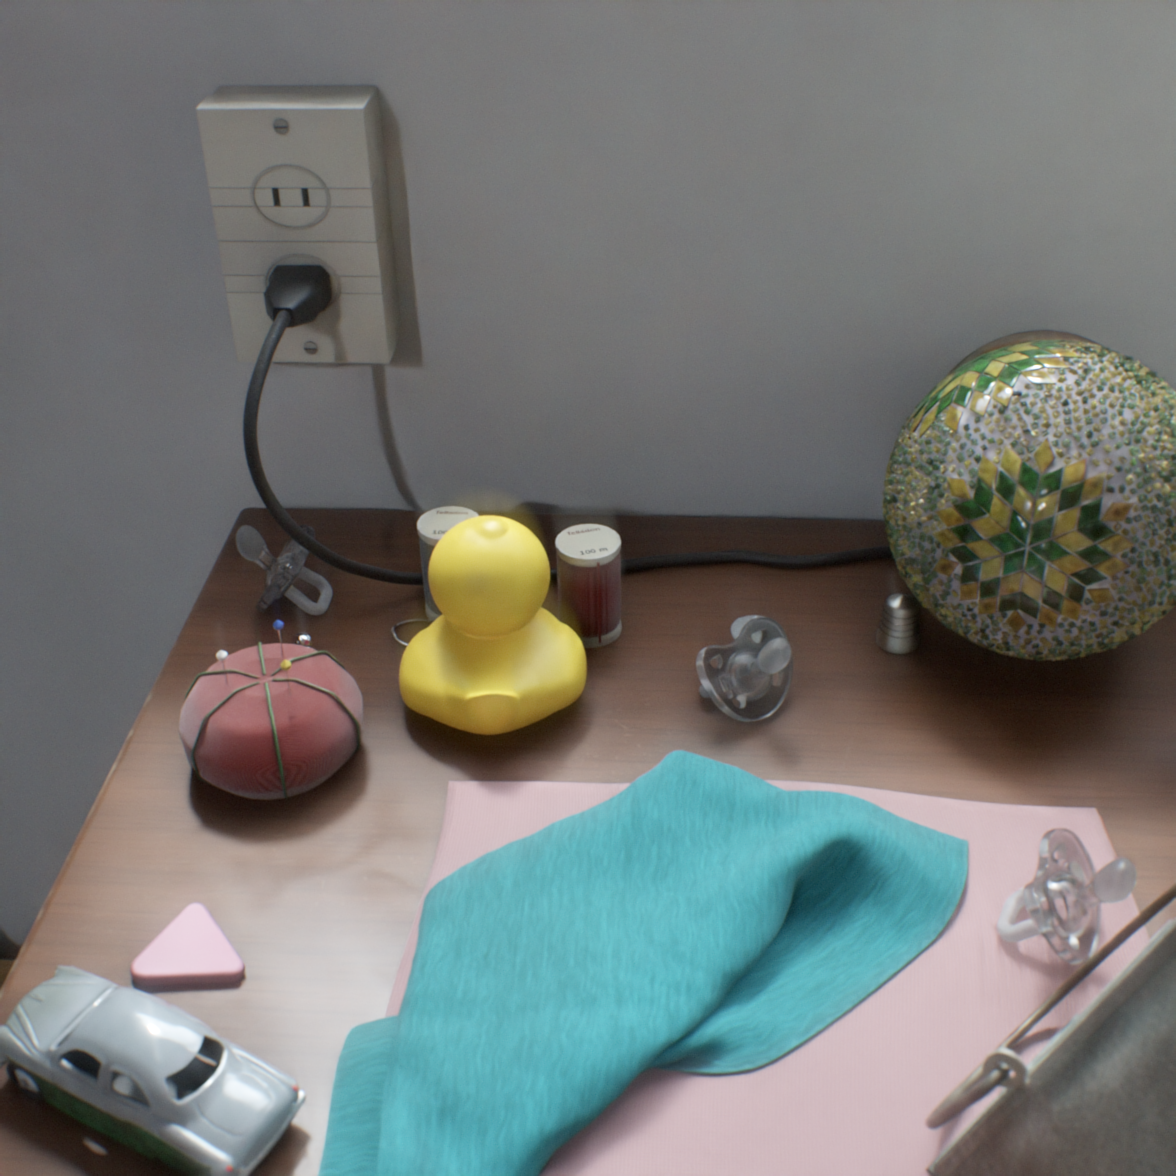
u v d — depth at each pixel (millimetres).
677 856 513
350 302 667
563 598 635
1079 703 603
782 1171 429
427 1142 424
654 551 702
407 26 632
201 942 504
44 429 757
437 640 595
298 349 682
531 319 701
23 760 884
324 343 679
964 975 486
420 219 679
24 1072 452
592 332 703
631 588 677
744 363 705
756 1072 458
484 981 476
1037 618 570
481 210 674
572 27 627
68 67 653
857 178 652
